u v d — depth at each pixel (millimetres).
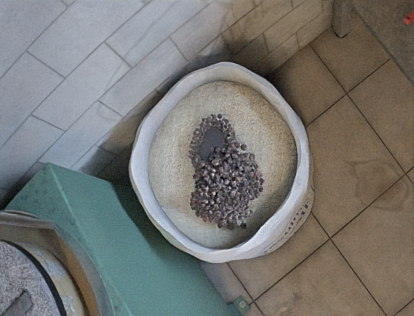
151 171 1083
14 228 761
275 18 1267
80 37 750
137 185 1007
